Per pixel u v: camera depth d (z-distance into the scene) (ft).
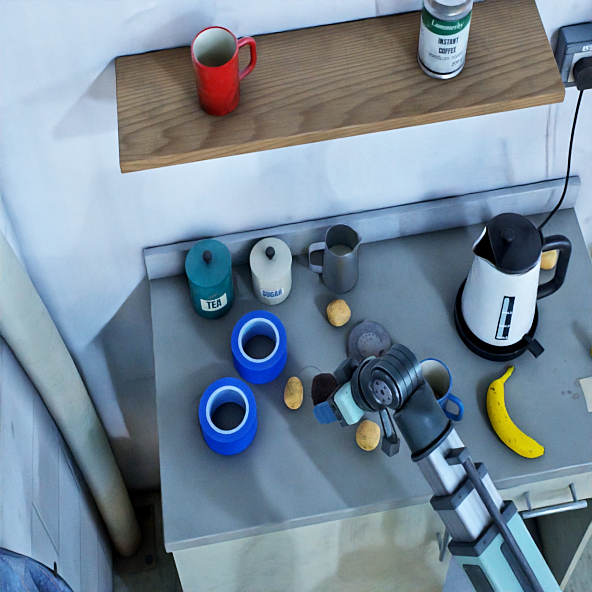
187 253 6.624
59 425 6.748
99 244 6.519
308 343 6.497
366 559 6.744
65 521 6.955
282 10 5.360
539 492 6.407
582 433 6.144
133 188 6.183
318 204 6.601
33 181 5.988
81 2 5.100
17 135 5.694
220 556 6.285
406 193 6.673
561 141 6.553
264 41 5.414
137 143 5.081
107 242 6.518
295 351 6.470
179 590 8.770
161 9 5.218
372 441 6.022
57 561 6.545
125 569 8.838
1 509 5.265
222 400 6.263
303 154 6.220
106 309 7.049
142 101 5.220
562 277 6.283
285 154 6.192
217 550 6.209
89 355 7.431
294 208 6.589
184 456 6.125
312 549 6.457
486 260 5.931
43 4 5.069
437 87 5.224
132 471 8.871
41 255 6.500
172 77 5.299
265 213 6.576
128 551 8.808
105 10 5.162
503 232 5.906
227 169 6.202
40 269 6.602
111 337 7.310
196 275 6.347
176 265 6.698
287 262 6.485
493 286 6.005
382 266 6.778
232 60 4.918
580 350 6.428
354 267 6.562
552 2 5.648
